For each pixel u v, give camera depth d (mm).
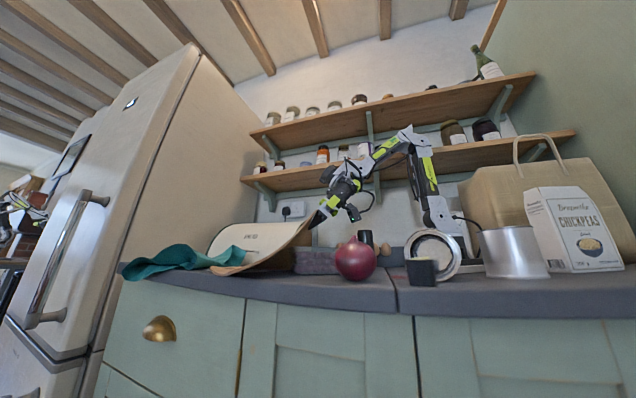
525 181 462
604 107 423
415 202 820
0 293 919
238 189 955
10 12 1052
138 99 699
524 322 179
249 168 1061
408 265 246
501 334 183
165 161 603
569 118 523
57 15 1109
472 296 189
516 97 710
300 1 1139
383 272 463
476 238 550
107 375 342
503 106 761
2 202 901
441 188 802
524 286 189
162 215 577
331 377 228
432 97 747
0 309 1104
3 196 906
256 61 1548
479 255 484
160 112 595
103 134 715
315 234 761
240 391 250
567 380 150
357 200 918
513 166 487
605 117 424
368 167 552
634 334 142
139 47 1346
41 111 1868
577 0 437
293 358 252
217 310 312
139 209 514
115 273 442
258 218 1081
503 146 580
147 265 388
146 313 366
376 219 853
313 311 261
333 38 1365
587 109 466
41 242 569
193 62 736
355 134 1010
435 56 1075
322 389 226
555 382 157
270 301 266
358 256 285
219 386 262
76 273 400
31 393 293
